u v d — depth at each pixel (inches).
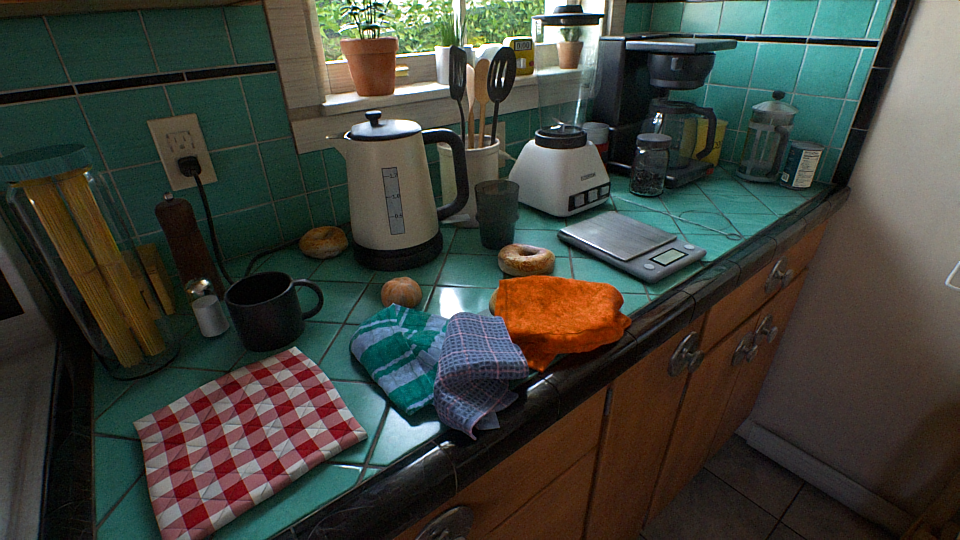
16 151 22.73
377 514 15.09
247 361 22.29
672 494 46.04
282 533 14.62
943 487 40.43
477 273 29.23
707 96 48.12
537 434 19.89
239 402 19.48
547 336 21.22
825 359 47.58
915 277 38.92
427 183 29.19
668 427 35.02
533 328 21.57
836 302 44.91
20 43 21.27
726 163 48.22
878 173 38.69
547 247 32.10
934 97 34.07
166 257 29.34
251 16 27.07
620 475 32.15
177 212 23.86
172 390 20.62
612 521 35.76
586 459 26.68
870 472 47.37
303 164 32.66
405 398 19.08
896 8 33.75
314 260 31.52
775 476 54.10
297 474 16.24
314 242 31.05
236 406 19.29
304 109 31.52
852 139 39.04
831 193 39.12
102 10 22.47
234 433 17.97
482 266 30.01
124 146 25.64
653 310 24.60
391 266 29.50
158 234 28.53
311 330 24.40
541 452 22.45
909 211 37.78
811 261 45.59
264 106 29.53
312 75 30.46
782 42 40.89
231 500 15.21
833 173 41.25
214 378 21.28
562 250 31.62
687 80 38.53
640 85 43.52
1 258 22.01
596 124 43.26
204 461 16.76
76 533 14.46
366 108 33.12
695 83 38.80
